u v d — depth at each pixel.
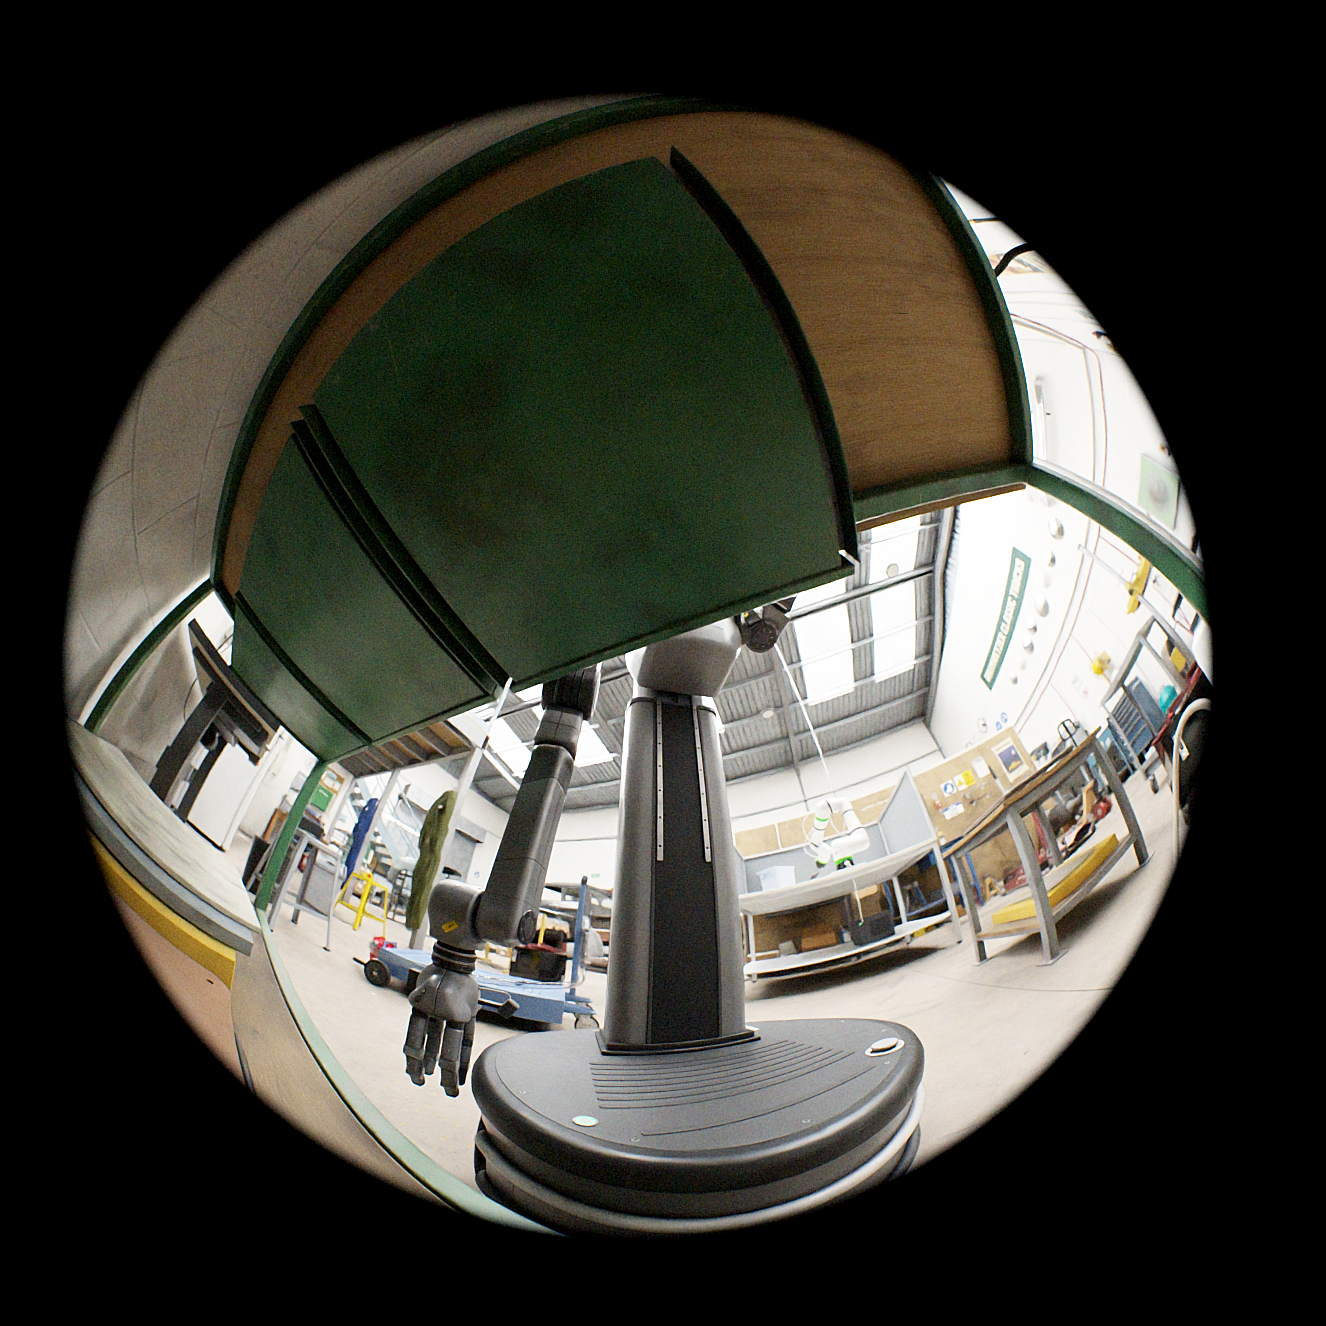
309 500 0.211
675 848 0.538
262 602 0.296
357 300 0.123
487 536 0.263
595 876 9.426
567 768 0.505
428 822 2.507
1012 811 0.473
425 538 0.260
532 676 0.377
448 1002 0.185
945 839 2.359
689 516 0.250
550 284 0.118
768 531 0.252
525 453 0.215
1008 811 0.485
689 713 0.807
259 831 2.336
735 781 9.796
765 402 0.180
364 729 0.499
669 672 0.776
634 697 0.878
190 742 0.310
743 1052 0.217
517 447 0.211
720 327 0.143
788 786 8.930
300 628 0.333
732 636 0.770
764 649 0.899
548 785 0.444
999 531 2.923
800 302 0.179
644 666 0.772
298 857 0.708
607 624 0.325
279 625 0.329
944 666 6.172
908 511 0.337
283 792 3.080
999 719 4.043
